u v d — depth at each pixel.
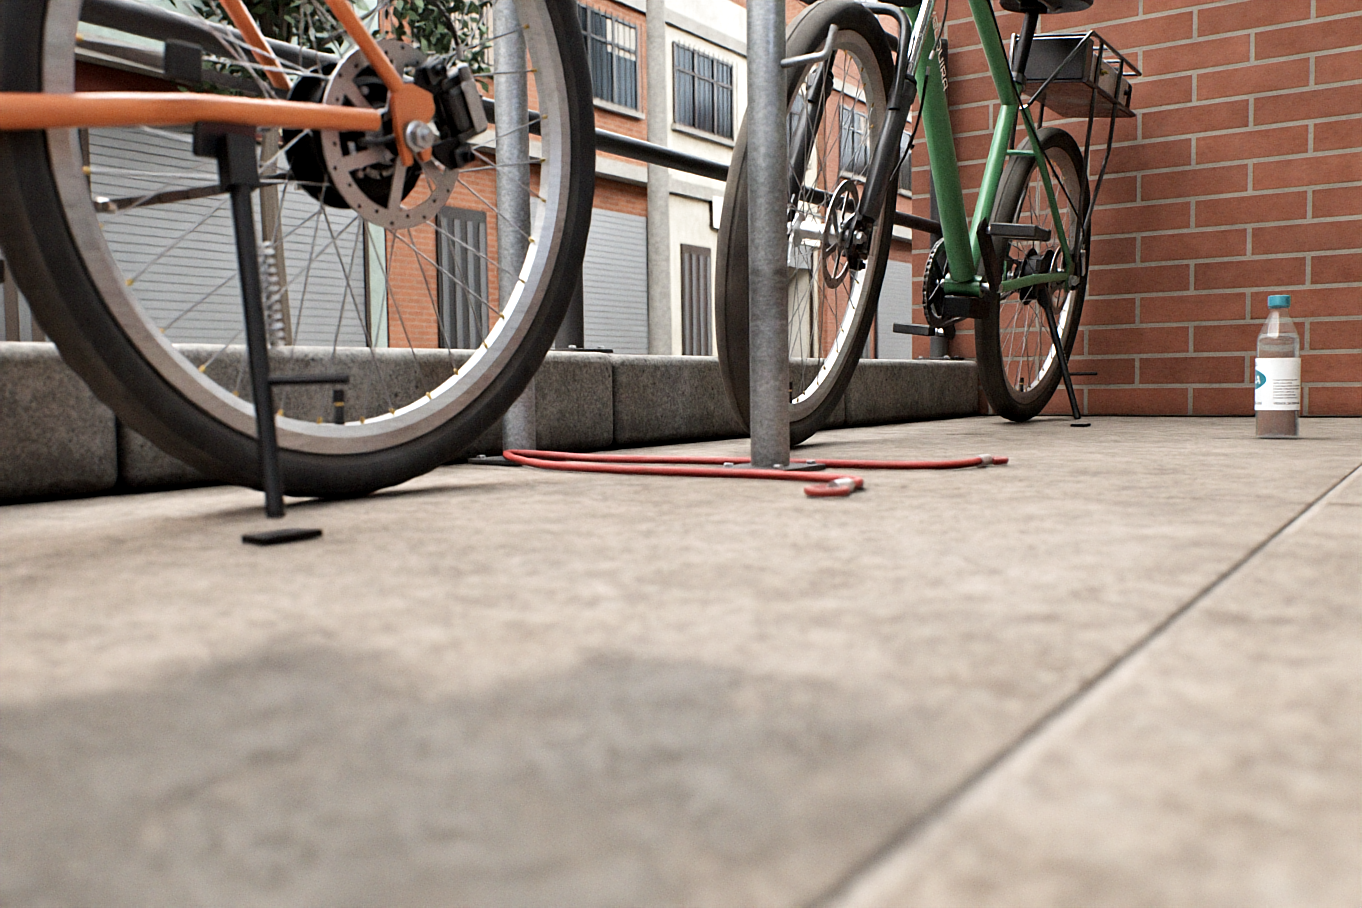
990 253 2.159
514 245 1.502
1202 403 2.834
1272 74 2.708
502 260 1.508
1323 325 2.680
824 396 1.891
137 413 0.890
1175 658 0.428
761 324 1.298
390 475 1.103
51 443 1.095
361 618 0.524
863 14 1.649
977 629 0.483
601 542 0.761
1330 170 2.654
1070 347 2.860
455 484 1.217
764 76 1.280
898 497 1.022
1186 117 2.816
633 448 1.835
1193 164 2.813
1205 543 0.719
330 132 0.960
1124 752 0.322
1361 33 2.604
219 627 0.509
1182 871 0.245
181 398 0.925
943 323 2.336
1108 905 0.230
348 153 1.006
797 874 0.247
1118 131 2.905
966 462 1.317
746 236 1.452
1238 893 0.234
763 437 1.306
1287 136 2.698
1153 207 2.870
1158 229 2.866
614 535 0.795
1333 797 0.286
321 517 0.929
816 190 2.518
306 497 1.042
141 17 1.244
